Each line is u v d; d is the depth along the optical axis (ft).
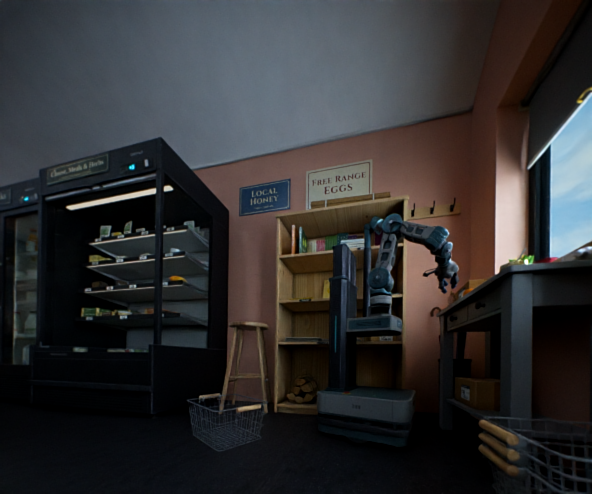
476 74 5.168
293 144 6.624
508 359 2.337
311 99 5.841
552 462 2.970
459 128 5.651
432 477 2.547
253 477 2.497
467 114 5.611
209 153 7.083
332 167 6.376
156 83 5.991
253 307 6.939
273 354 6.773
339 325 3.976
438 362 5.722
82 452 3.090
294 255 5.466
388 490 2.281
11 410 5.407
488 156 4.787
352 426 3.469
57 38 5.593
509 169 4.436
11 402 6.332
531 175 4.285
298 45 5.181
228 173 7.178
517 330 2.282
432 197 5.784
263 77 5.648
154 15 5.118
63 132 7.161
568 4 3.177
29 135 7.355
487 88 4.862
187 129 6.679
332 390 3.992
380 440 3.280
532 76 3.982
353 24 4.859
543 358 3.228
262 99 5.963
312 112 6.031
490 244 4.666
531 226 4.268
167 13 5.072
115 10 5.135
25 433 3.817
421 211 5.781
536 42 3.558
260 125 6.385
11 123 7.157
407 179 5.927
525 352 2.265
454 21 4.668
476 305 2.949
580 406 2.661
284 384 6.029
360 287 6.148
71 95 6.419
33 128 7.185
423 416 5.347
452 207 5.521
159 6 5.011
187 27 5.189
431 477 2.547
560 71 3.594
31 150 7.706
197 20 5.093
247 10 4.899
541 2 3.349
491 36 4.726
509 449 1.524
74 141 7.319
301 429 4.232
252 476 2.518
